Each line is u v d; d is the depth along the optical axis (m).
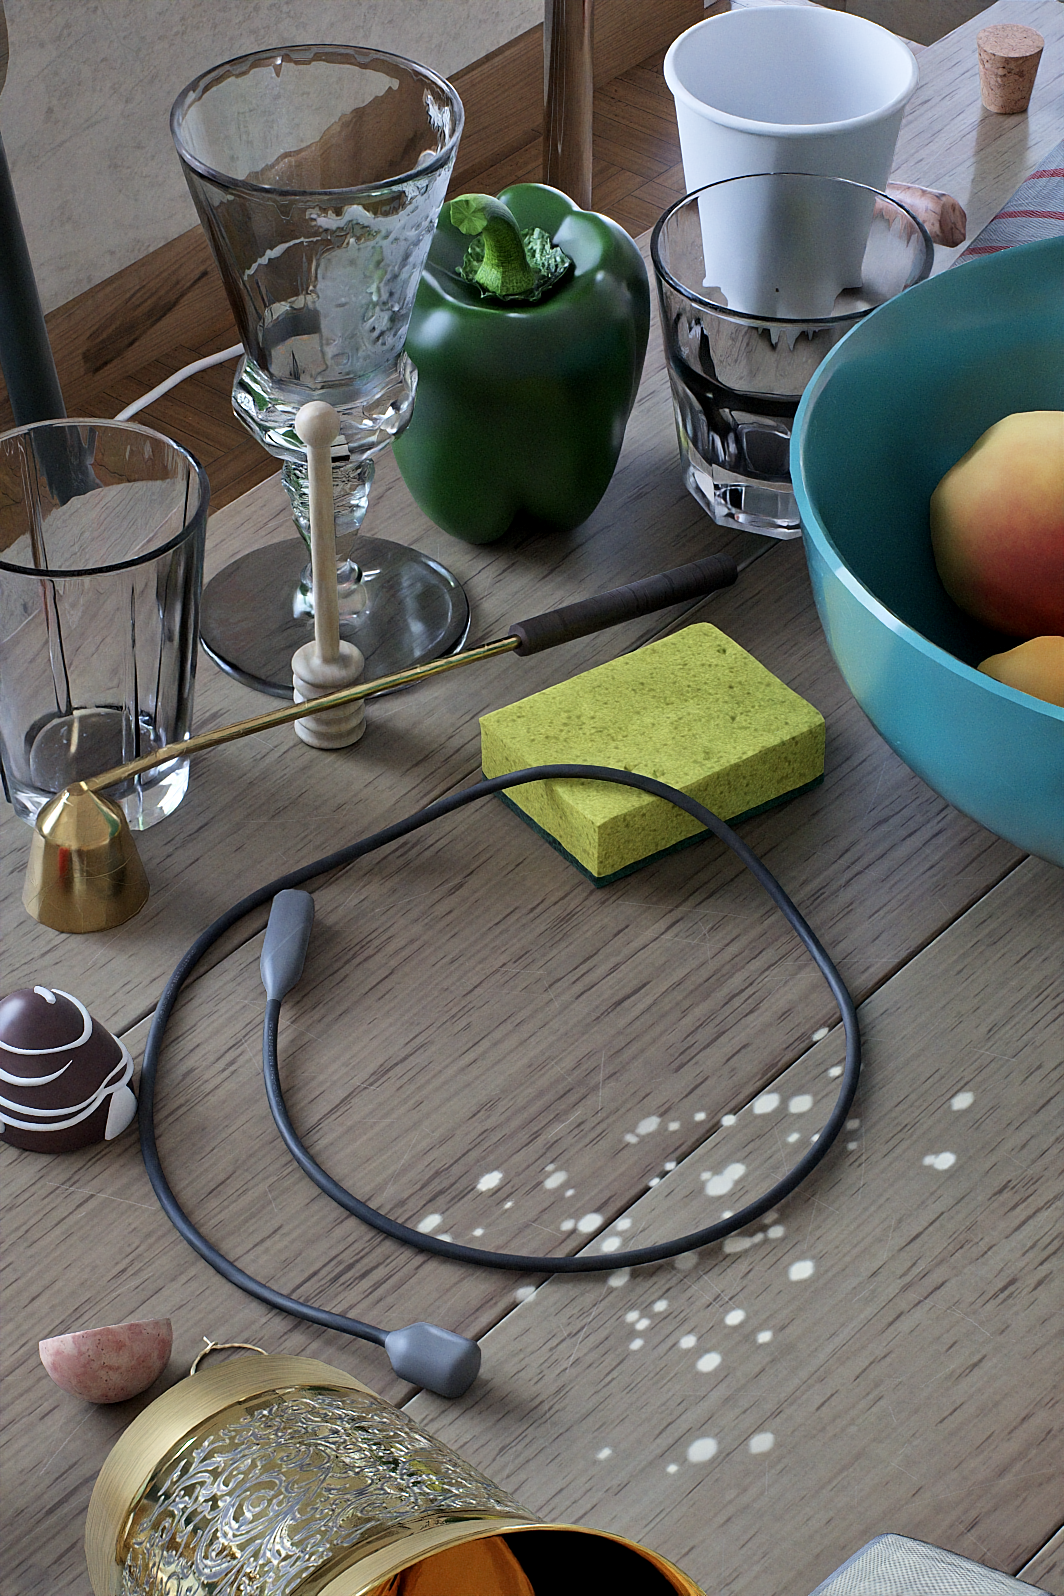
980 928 1.118
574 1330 1.003
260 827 1.149
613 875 1.129
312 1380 0.885
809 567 1.102
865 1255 1.023
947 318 1.179
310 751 1.175
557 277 1.212
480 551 1.250
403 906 1.124
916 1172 1.046
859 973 1.104
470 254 1.221
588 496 1.237
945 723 1.052
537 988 1.098
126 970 1.103
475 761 1.172
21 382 1.728
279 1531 0.820
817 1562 0.947
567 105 2.454
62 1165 1.045
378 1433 0.855
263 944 1.098
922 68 1.479
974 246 1.371
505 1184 1.041
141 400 2.638
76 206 2.578
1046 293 1.194
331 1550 0.804
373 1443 0.848
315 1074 1.072
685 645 1.175
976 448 1.166
